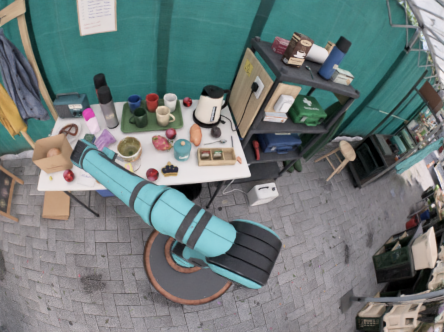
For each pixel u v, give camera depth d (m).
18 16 0.283
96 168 0.383
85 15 0.571
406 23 0.725
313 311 1.163
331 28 0.979
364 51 1.156
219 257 0.270
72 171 0.699
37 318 0.472
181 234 0.286
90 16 0.590
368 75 1.461
